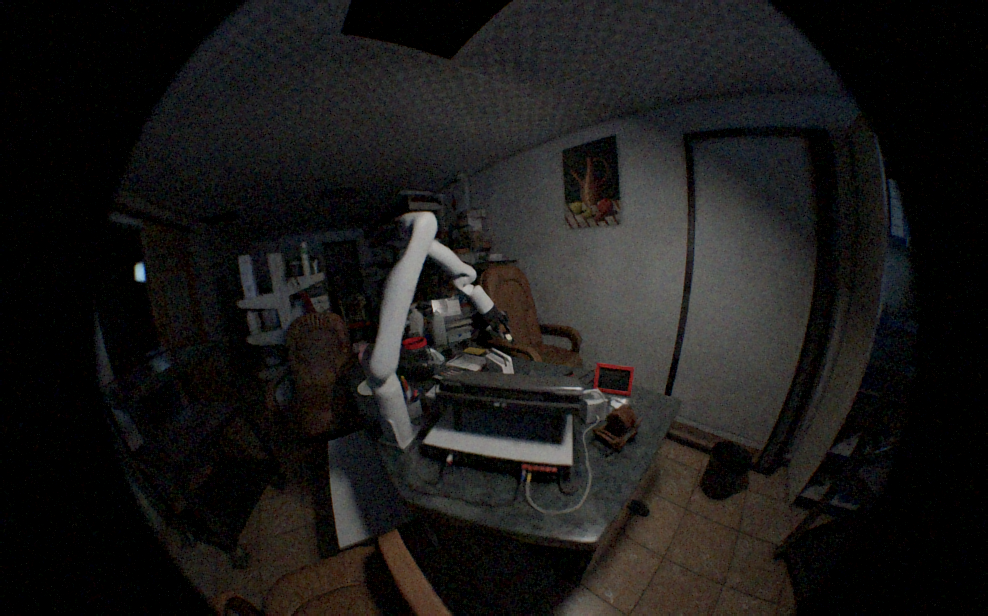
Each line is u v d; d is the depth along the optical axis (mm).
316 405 1325
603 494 504
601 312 1906
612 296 1799
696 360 1386
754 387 1090
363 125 1270
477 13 536
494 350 1150
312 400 1372
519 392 631
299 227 3980
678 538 774
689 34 476
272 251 4360
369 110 1112
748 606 304
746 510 758
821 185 554
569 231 1956
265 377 1637
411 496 521
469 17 554
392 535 475
